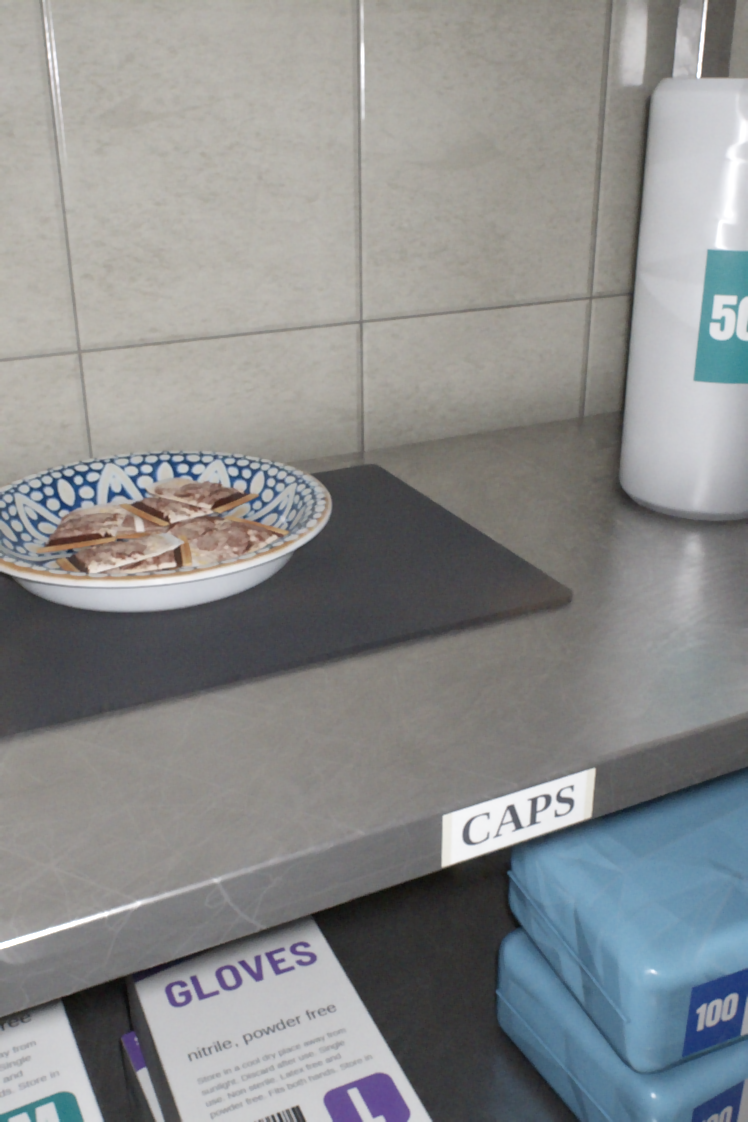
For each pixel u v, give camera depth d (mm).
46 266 686
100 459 692
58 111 658
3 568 543
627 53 813
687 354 646
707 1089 662
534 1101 747
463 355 843
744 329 631
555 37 783
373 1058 621
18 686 496
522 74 782
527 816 440
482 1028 805
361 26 719
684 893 670
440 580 597
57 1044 549
